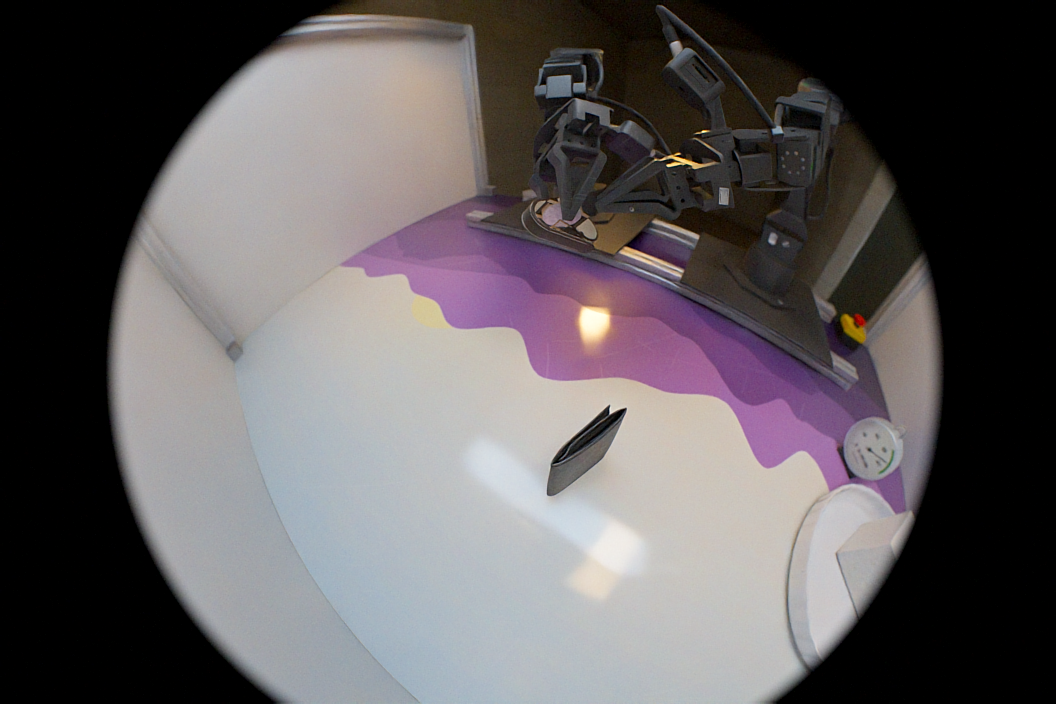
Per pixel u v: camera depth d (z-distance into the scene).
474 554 0.250
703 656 0.148
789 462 0.272
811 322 0.394
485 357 0.421
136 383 0.116
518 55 1.273
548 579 0.230
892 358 0.297
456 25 0.407
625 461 0.309
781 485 0.254
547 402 0.367
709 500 0.264
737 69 1.505
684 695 0.123
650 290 0.518
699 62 0.097
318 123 0.395
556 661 0.170
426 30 0.373
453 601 0.215
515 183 2.195
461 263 0.608
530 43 1.244
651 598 0.204
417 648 0.176
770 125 0.108
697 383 0.372
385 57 0.385
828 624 0.117
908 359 0.246
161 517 0.081
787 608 0.153
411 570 0.234
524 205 0.734
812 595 0.148
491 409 0.364
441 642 0.183
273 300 0.557
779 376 0.368
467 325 0.468
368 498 0.286
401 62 0.425
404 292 0.550
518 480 0.303
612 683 0.148
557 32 1.294
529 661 0.172
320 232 0.588
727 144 0.141
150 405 0.127
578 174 0.584
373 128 0.520
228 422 0.288
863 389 0.324
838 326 0.429
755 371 0.378
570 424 0.345
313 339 0.480
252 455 0.302
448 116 0.669
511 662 0.171
